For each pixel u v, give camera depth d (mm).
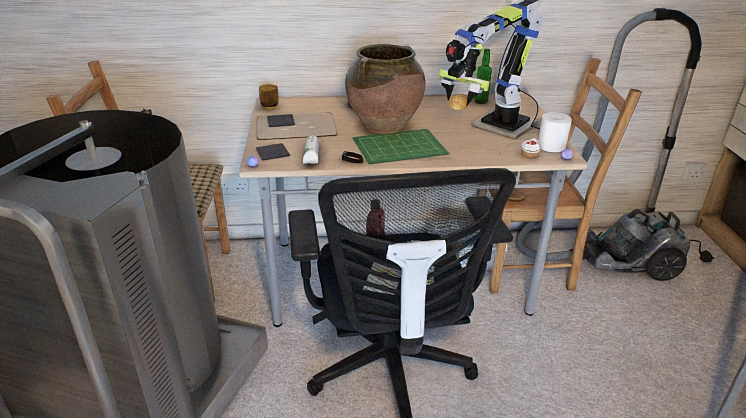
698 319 2472
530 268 2747
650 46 2568
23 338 1625
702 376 2208
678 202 3028
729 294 2613
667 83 2668
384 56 2262
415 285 1639
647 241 2678
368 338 2200
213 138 2634
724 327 2434
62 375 1659
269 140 2164
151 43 2392
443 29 2454
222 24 2373
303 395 2098
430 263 1599
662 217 2734
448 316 1784
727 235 2869
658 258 2602
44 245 1273
